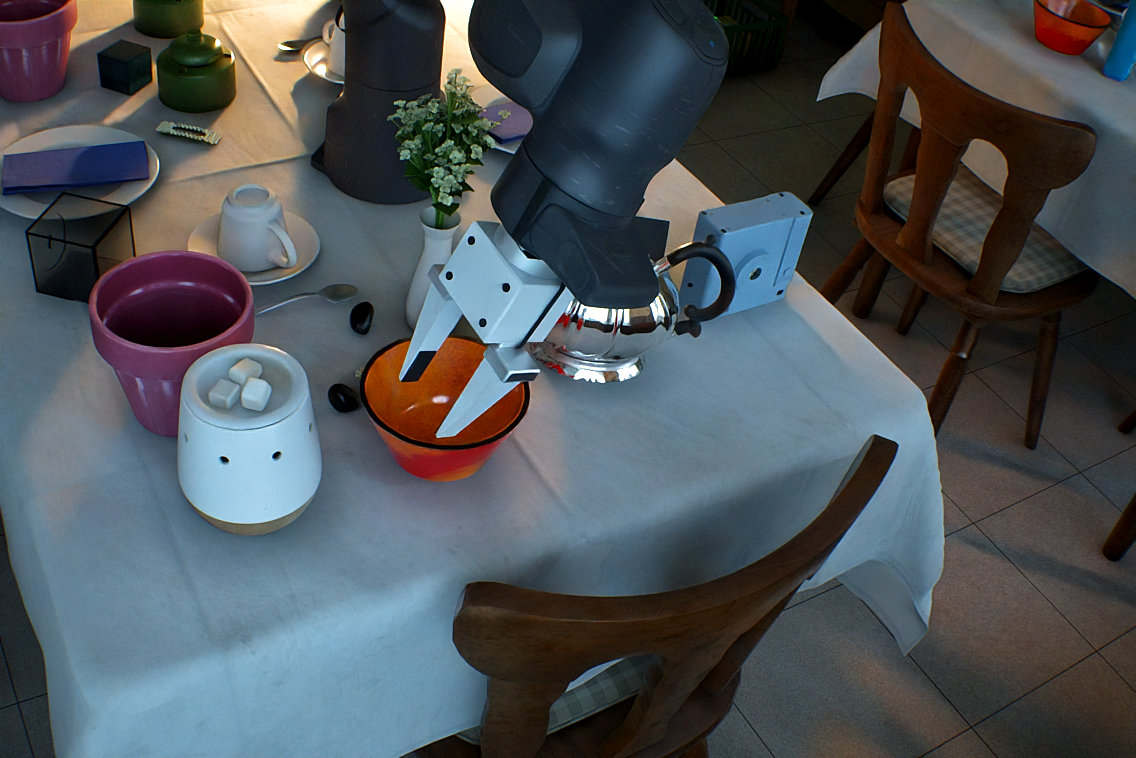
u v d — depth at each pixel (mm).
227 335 957
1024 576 2069
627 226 765
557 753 1181
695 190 1459
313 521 983
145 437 1027
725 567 1167
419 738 1060
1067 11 2042
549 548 1005
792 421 1161
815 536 979
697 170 2963
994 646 1939
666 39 671
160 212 1278
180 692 859
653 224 1275
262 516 918
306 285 1216
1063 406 2455
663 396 1162
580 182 721
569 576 1038
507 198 748
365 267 1253
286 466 903
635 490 1062
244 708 899
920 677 1872
